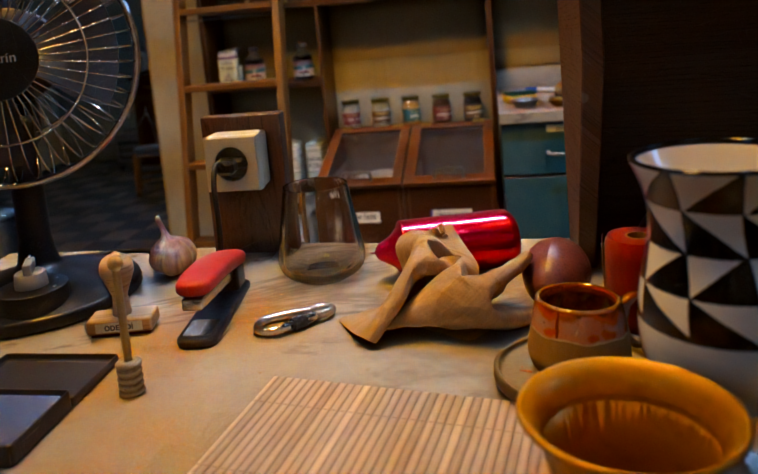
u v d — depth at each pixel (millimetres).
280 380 553
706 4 739
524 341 563
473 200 2265
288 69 2837
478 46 2676
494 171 2270
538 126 2114
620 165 778
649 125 767
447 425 473
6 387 585
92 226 4587
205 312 688
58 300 709
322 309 678
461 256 625
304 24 2790
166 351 630
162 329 678
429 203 2293
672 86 757
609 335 480
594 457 345
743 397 340
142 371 567
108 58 746
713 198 332
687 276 346
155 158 6525
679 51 750
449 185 2273
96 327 667
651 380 340
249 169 816
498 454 438
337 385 537
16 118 743
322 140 2740
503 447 444
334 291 731
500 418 475
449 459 438
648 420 339
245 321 678
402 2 2706
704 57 746
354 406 507
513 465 426
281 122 852
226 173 796
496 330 611
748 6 732
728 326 335
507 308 598
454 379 538
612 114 772
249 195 866
